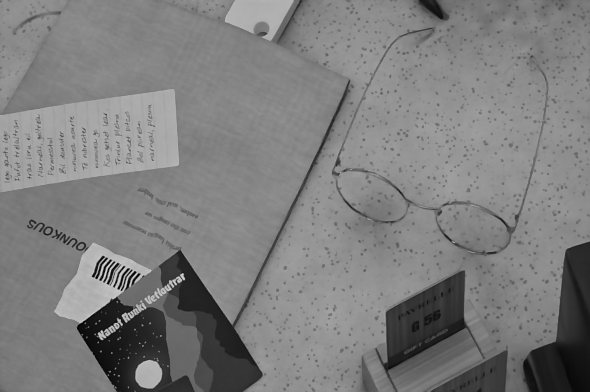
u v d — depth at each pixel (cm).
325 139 121.1
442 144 120.3
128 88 123.5
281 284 116.1
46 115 122.9
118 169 120.5
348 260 116.6
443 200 118.3
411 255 116.5
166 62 124.1
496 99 121.7
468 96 122.0
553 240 116.3
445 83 122.6
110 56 124.9
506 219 117.3
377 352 109.9
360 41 124.7
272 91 122.0
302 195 119.2
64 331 115.0
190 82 123.1
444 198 118.3
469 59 123.4
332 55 124.3
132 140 121.5
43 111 123.1
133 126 122.0
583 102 121.1
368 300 115.1
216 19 126.4
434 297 105.6
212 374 112.8
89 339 114.5
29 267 117.4
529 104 121.3
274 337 114.3
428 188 118.8
